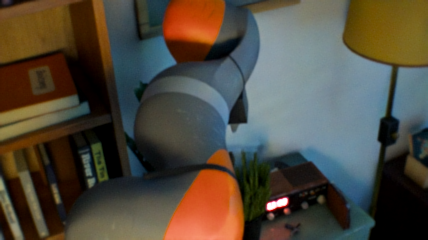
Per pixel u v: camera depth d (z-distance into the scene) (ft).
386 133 5.206
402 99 6.517
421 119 6.934
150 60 4.575
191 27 2.746
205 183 2.018
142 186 2.004
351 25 4.588
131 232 1.887
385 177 6.936
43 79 3.593
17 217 3.845
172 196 1.954
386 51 4.333
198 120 2.266
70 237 2.002
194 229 1.887
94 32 3.256
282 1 4.848
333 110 5.992
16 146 3.301
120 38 4.340
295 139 5.923
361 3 4.391
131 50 4.442
